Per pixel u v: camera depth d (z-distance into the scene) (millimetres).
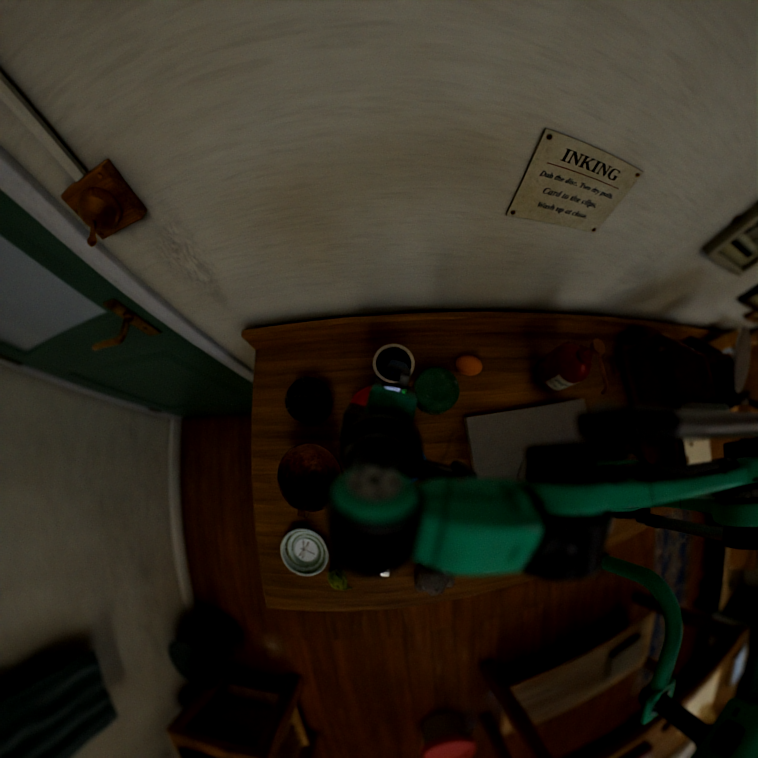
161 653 604
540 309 534
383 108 154
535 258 369
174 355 574
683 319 550
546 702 720
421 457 169
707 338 617
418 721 853
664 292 424
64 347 355
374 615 1077
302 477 446
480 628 1064
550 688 753
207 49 64
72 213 126
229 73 90
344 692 914
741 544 67
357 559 91
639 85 77
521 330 561
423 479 164
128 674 374
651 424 76
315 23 70
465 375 536
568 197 240
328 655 990
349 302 469
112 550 615
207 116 120
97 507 606
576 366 425
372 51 100
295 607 398
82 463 577
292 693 773
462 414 514
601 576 1133
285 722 580
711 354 315
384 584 422
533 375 544
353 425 164
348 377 524
